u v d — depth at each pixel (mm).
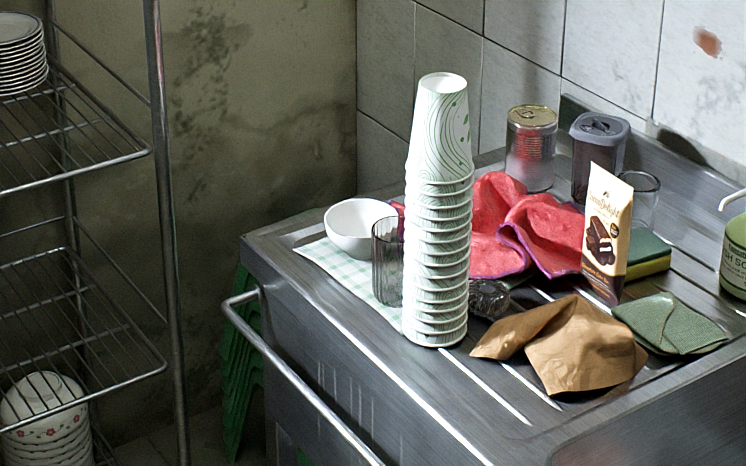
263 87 2477
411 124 2460
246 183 2535
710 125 1790
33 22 2011
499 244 1665
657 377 1476
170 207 1867
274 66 2475
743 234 1593
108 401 2529
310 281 1656
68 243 2312
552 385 1445
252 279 2338
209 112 2427
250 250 1740
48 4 2120
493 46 2179
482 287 1598
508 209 1795
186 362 2607
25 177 2255
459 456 1387
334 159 2642
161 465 2530
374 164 2616
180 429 2029
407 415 1466
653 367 1499
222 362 2454
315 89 2551
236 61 2421
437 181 1436
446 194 1441
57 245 2340
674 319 1557
